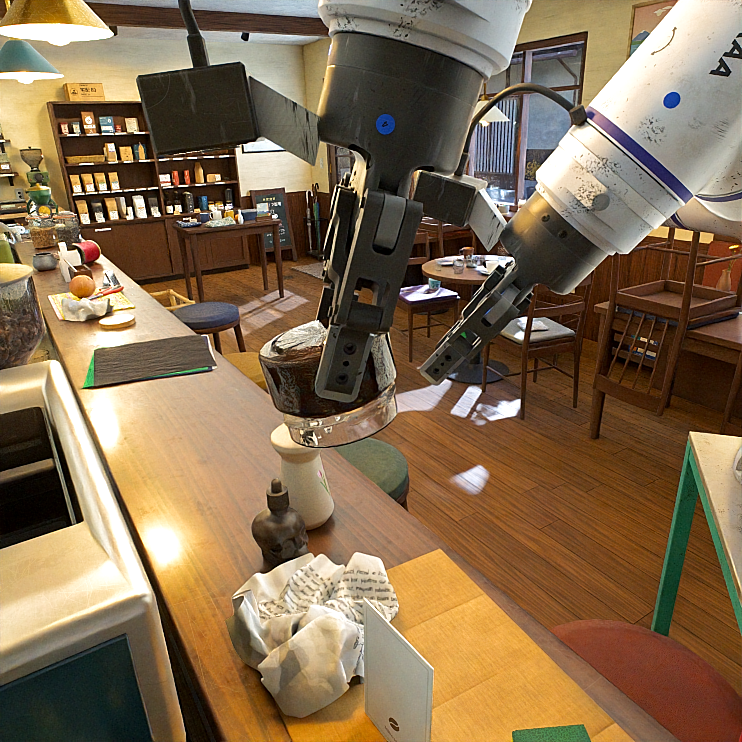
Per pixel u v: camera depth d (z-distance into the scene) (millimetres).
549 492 2579
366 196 241
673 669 877
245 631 518
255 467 877
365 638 465
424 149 266
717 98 361
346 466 871
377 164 265
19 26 1297
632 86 384
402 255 249
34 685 284
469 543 2283
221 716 503
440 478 2713
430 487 2648
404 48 249
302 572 625
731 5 347
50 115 5677
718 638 1825
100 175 6013
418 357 4156
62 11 1198
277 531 639
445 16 237
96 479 414
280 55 6790
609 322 2648
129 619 303
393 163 265
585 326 4368
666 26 378
